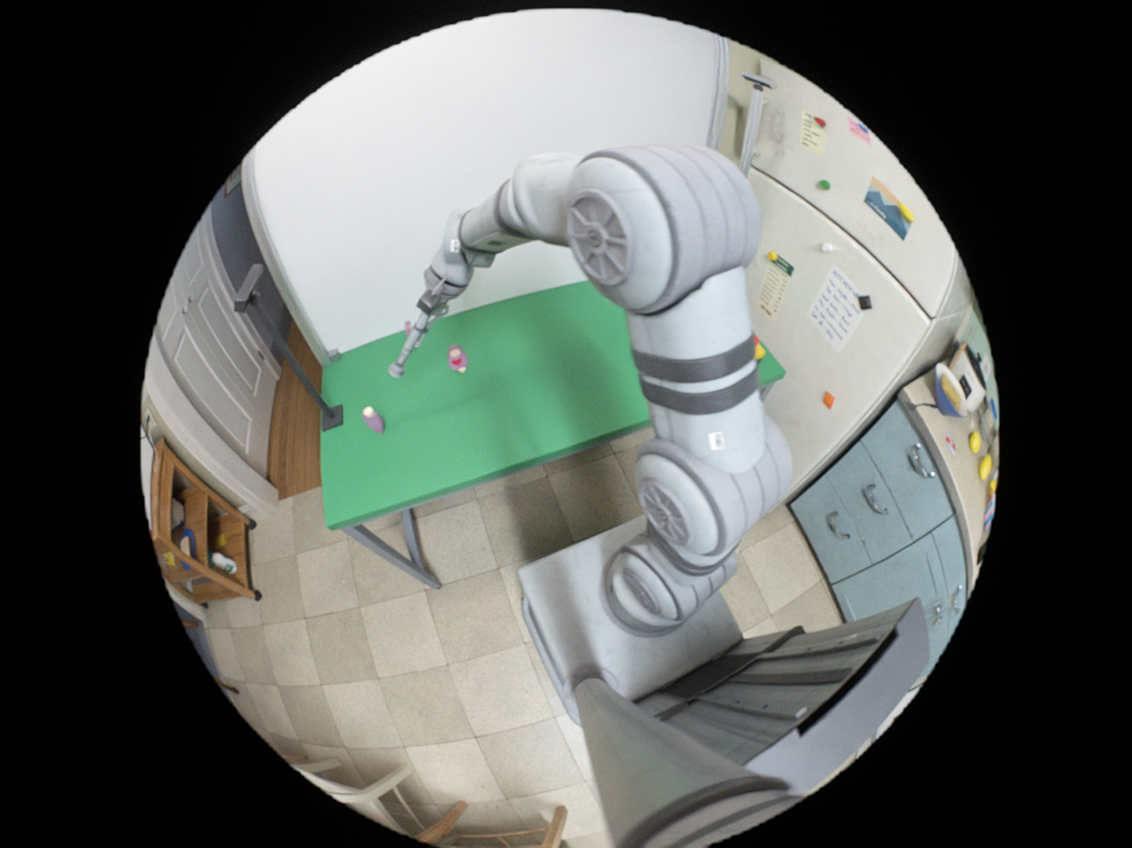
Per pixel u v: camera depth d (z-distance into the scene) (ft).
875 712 0.501
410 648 4.033
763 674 1.090
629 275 0.641
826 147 1.790
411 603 4.344
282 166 1.463
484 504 5.090
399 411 2.765
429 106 1.692
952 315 1.880
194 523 3.201
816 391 3.183
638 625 1.768
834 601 4.252
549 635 1.879
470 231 1.308
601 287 0.743
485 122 1.972
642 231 0.557
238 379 4.702
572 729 3.585
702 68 1.803
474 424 2.707
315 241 2.156
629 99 2.078
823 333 2.860
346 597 4.303
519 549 4.778
